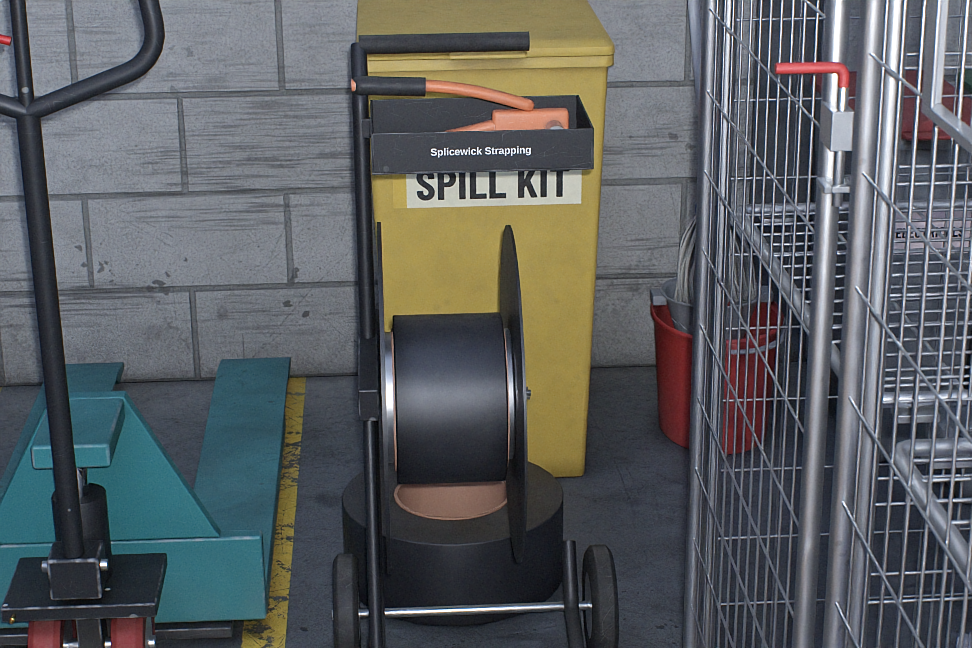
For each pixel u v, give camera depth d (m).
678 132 4.200
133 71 2.565
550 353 3.707
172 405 4.194
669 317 4.106
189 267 4.239
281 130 4.142
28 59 2.559
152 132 4.125
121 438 3.057
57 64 4.061
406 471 2.688
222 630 3.179
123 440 3.058
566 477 3.816
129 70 2.565
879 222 1.587
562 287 3.654
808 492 1.768
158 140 4.132
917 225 3.670
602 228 4.267
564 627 3.237
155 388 4.291
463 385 2.644
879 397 1.521
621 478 3.809
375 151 2.627
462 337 2.679
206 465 3.682
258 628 3.243
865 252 1.563
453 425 2.646
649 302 4.336
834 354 1.836
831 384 4.082
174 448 3.971
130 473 3.079
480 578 3.212
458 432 2.649
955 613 3.267
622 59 4.134
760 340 3.814
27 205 2.628
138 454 3.068
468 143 2.632
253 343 4.311
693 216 4.270
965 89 3.982
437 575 3.205
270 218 4.211
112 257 4.219
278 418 3.901
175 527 3.118
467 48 2.844
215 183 4.175
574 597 3.076
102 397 3.032
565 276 3.646
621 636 3.206
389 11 3.764
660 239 4.284
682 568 3.438
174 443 3.995
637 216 4.262
